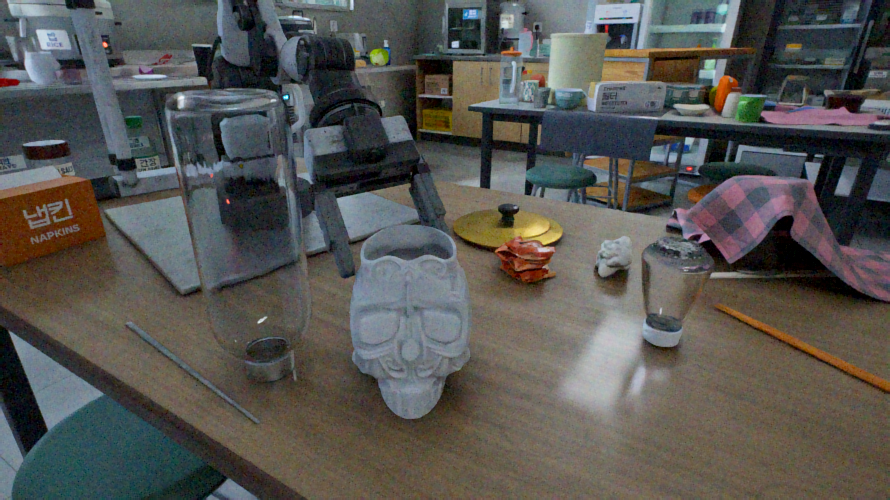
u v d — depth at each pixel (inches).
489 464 13.82
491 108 88.15
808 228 22.49
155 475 27.29
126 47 121.93
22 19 87.62
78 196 28.20
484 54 192.34
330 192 16.59
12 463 51.64
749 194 23.20
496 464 13.82
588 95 83.13
